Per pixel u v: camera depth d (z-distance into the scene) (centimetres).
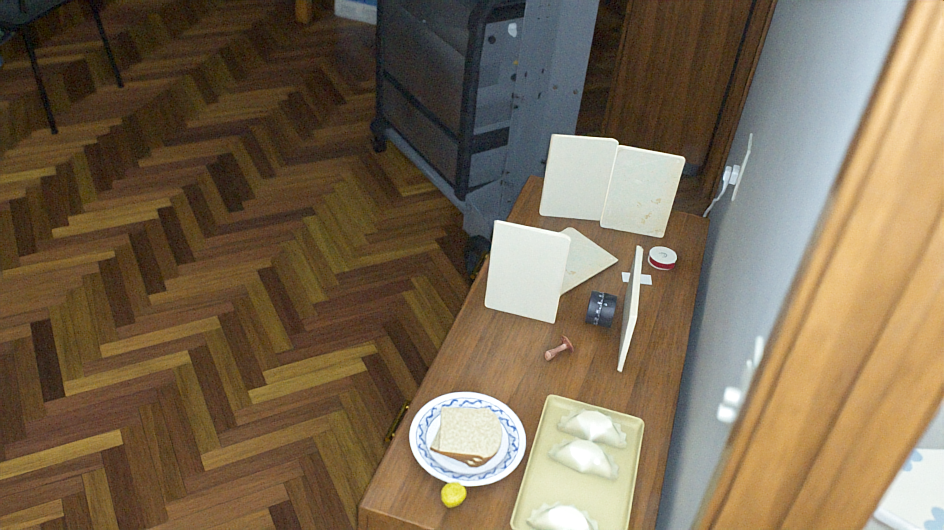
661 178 182.4
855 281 67.9
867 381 71.6
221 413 232.3
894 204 63.2
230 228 294.7
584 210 193.0
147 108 350.5
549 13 255.1
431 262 290.2
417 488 134.0
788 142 114.3
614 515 133.1
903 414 74.0
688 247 189.7
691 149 338.3
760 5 288.0
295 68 389.1
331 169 328.5
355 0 429.2
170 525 204.9
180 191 308.6
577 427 143.7
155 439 223.9
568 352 160.4
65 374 238.0
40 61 372.9
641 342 164.4
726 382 111.2
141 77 369.7
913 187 62.0
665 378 157.5
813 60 111.7
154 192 306.7
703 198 336.3
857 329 70.5
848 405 73.6
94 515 205.0
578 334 164.5
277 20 426.1
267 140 340.2
